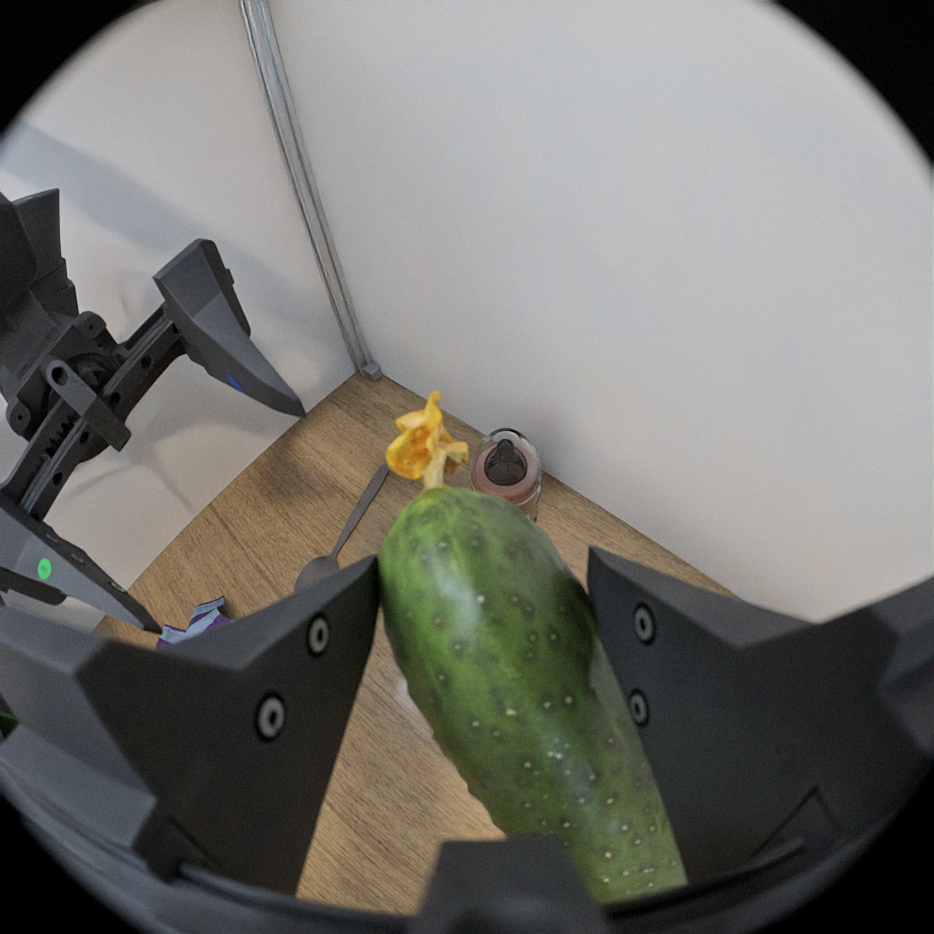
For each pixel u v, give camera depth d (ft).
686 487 1.096
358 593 0.277
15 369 0.340
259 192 1.135
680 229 0.630
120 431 0.447
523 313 1.083
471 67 0.608
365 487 1.629
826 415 0.636
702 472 1.013
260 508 1.624
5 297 0.280
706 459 0.974
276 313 1.476
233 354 0.424
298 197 1.235
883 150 0.249
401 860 0.894
